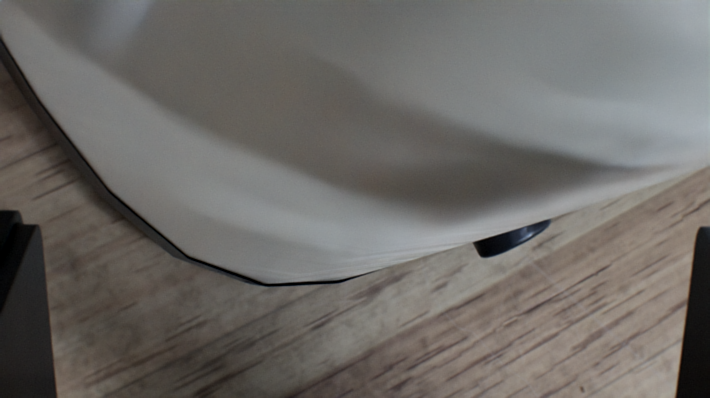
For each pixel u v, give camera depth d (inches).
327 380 10.42
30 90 9.27
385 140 6.28
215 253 9.17
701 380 5.59
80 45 8.01
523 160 5.93
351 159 6.65
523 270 11.08
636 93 5.02
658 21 4.51
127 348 9.94
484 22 5.07
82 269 9.89
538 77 5.15
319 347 10.43
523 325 11.03
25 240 5.43
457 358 10.80
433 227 7.21
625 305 11.37
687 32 4.52
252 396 10.21
